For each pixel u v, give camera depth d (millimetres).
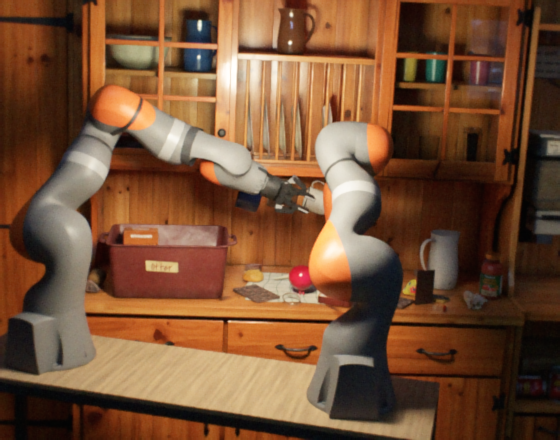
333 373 2242
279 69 3005
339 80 3190
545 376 3239
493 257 3058
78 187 2481
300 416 2214
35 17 3152
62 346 2429
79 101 3222
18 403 2776
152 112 2583
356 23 3215
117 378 2391
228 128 2947
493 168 3018
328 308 2909
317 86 3255
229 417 2229
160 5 2858
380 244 2230
